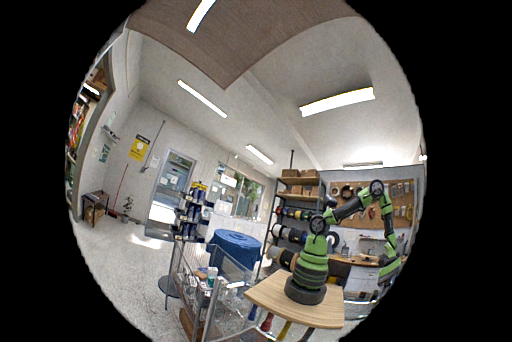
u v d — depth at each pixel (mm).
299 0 340
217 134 3540
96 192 1459
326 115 1830
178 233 1195
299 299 303
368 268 833
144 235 2089
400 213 952
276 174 5410
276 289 389
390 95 860
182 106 2659
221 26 633
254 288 377
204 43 776
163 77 1875
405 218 822
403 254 505
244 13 524
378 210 1327
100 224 1264
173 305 836
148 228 2531
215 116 2766
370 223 1371
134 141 2532
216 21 596
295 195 2154
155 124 2914
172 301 889
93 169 1283
